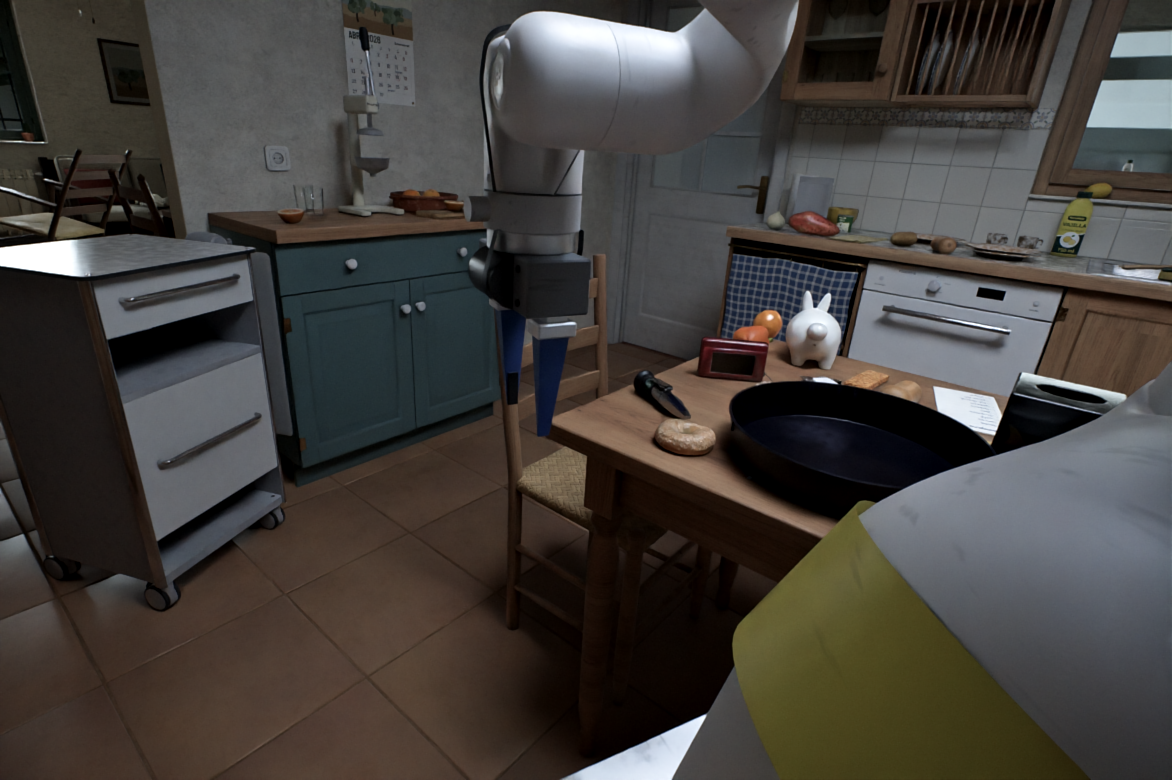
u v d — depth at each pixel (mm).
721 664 1473
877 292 2239
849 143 2700
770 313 1427
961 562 85
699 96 368
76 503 1466
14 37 5317
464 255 2262
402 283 2124
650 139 381
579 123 351
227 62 1942
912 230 2626
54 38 5428
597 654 1110
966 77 2236
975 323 2011
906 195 2607
